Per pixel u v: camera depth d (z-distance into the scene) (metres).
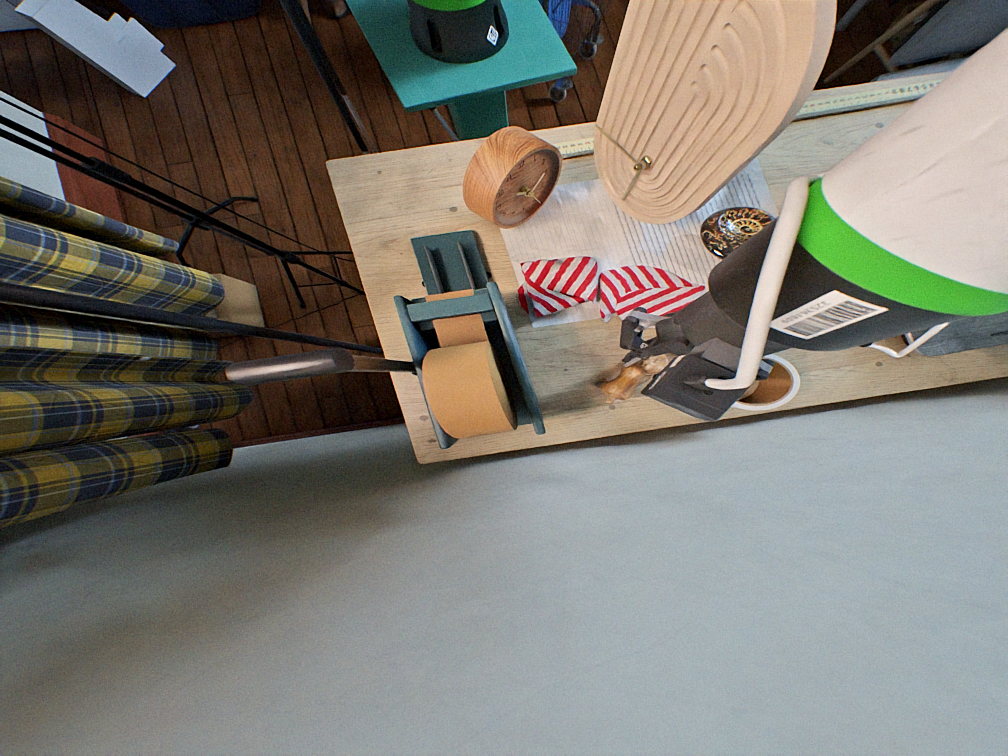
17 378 0.343
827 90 0.395
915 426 0.290
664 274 0.380
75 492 0.329
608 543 0.175
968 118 0.074
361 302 1.253
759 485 0.218
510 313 0.381
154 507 0.410
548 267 0.366
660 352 0.262
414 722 0.095
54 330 0.382
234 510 0.344
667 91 0.233
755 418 0.411
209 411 0.487
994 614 0.102
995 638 0.094
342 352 0.178
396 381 0.377
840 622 0.107
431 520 0.240
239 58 1.308
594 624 0.121
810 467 0.235
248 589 0.182
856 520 0.162
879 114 0.394
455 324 0.297
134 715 0.111
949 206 0.081
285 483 0.437
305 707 0.105
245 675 0.122
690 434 0.379
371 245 0.386
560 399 0.375
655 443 0.362
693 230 0.386
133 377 0.449
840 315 0.122
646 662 0.103
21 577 0.247
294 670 0.121
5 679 0.138
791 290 0.126
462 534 0.210
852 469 0.221
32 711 0.119
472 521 0.228
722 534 0.167
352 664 0.119
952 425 0.279
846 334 0.132
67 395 0.344
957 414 0.307
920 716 0.079
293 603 0.162
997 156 0.072
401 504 0.285
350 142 1.289
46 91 1.302
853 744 0.075
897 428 0.292
